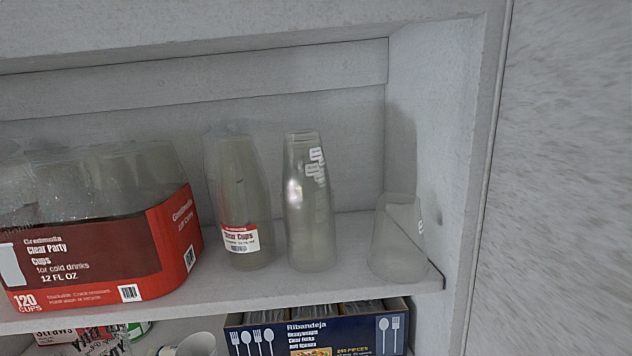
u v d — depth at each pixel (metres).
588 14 0.193
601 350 0.206
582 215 0.211
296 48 0.515
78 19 0.249
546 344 0.255
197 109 0.563
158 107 0.559
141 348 0.619
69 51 0.258
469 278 0.357
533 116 0.245
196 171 0.605
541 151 0.240
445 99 0.346
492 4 0.256
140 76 0.522
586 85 0.199
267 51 0.515
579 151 0.208
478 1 0.255
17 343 0.635
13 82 0.518
